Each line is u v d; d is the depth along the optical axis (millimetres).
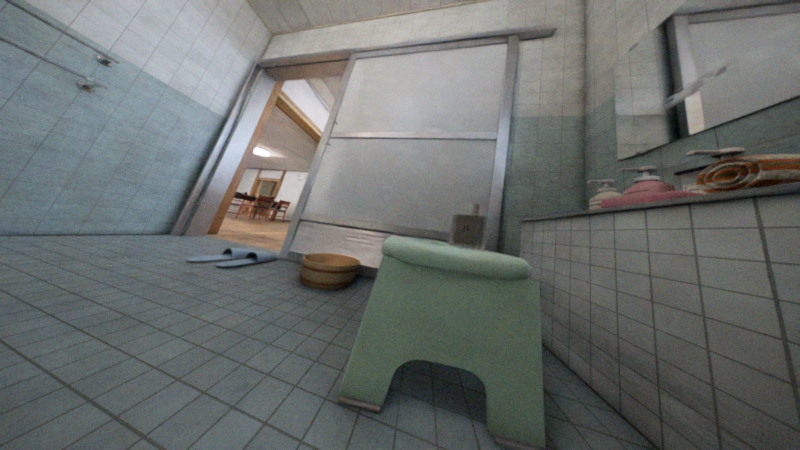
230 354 296
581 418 269
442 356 247
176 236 1164
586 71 900
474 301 259
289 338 354
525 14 1078
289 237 979
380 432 214
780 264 184
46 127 755
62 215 825
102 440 174
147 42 959
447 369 330
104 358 259
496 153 859
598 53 847
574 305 400
